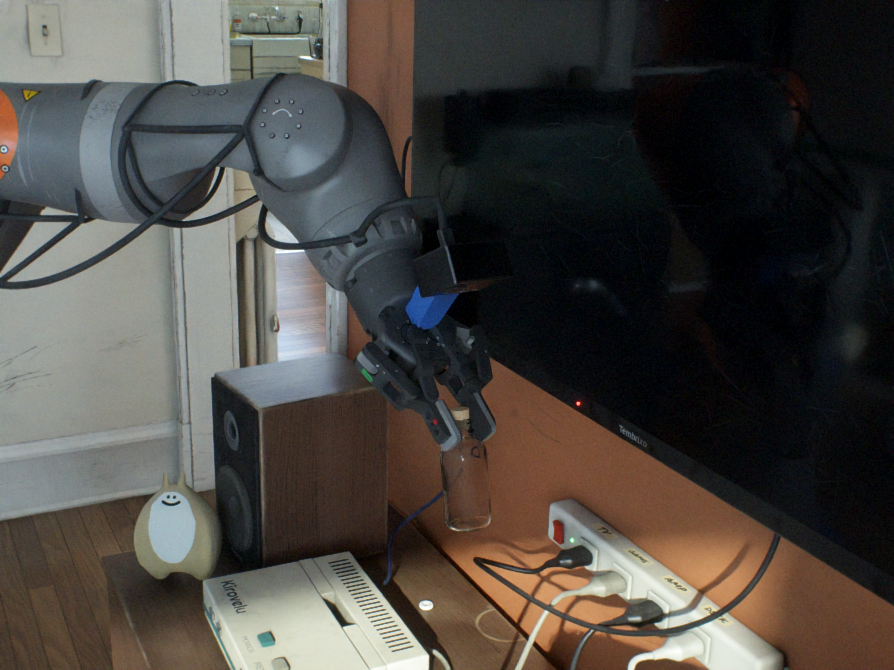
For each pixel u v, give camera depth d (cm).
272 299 313.4
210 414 293.6
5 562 260.4
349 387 142.9
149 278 281.6
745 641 98.5
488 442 142.5
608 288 102.1
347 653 119.9
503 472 139.8
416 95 133.0
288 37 810.2
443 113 127.3
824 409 79.8
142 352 286.4
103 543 270.3
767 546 97.6
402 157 145.2
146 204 102.6
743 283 85.8
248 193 294.4
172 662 126.9
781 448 84.2
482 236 122.4
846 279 76.5
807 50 77.3
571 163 105.1
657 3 91.1
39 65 255.5
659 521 111.4
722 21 84.5
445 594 142.6
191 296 281.8
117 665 150.7
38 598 245.9
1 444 276.5
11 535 272.9
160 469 296.7
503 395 137.4
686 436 94.4
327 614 127.2
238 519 145.1
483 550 147.4
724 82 85.1
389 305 92.6
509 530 140.2
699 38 87.0
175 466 298.5
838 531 80.0
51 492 284.7
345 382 144.6
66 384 279.7
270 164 92.9
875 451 76.0
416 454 163.3
